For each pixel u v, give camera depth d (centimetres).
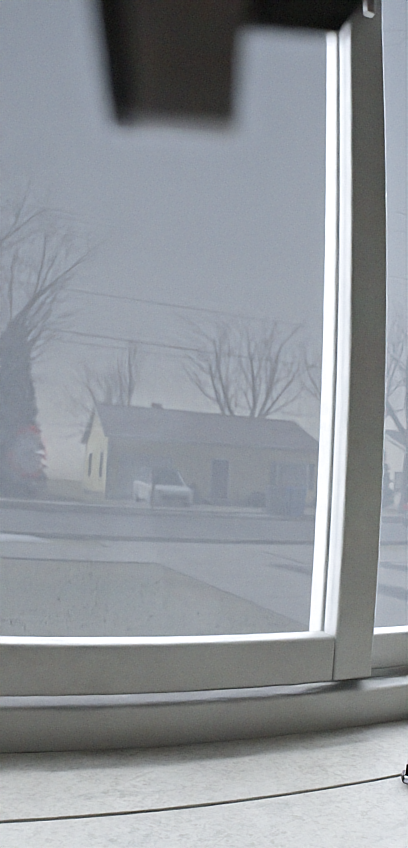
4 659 39.0
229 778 37.3
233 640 44.6
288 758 40.7
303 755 41.2
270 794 35.4
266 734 44.5
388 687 48.2
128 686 41.6
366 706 47.4
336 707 46.5
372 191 50.5
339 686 47.9
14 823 30.1
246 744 42.9
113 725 40.8
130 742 41.1
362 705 47.3
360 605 47.9
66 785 34.8
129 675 41.7
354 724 46.9
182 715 42.5
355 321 49.1
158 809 33.0
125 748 41.0
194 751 41.2
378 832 31.1
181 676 42.9
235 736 43.7
